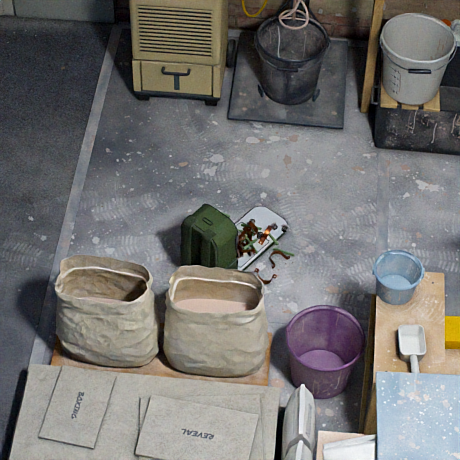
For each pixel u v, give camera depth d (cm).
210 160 499.0
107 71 532.2
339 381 417.1
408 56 489.7
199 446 399.2
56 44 543.8
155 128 510.2
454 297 456.1
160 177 492.7
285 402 426.0
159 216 479.5
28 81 528.3
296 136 508.4
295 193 488.2
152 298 413.7
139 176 492.9
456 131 490.3
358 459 324.1
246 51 537.8
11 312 449.3
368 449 326.2
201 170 495.4
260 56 504.5
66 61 536.6
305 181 492.3
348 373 416.2
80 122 512.5
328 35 549.8
